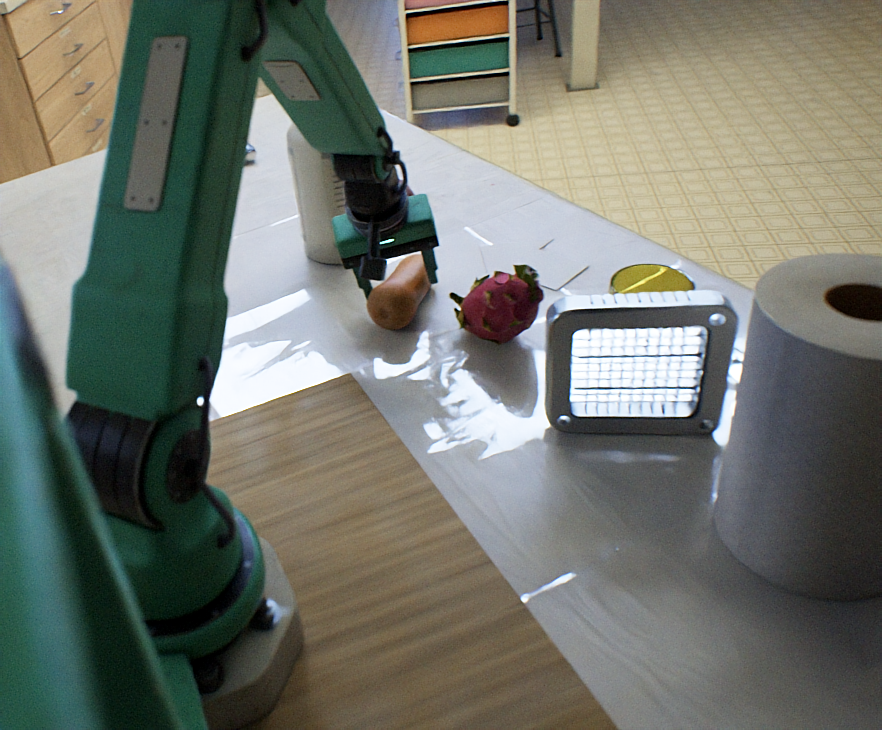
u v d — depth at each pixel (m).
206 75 0.517
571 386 0.758
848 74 2.883
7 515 0.133
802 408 0.538
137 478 0.504
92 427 0.528
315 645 0.643
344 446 0.820
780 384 0.546
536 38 3.840
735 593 0.623
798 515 0.578
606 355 0.735
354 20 4.711
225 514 0.550
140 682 0.289
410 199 0.915
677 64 3.257
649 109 2.972
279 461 0.821
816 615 0.596
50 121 2.808
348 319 1.023
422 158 1.364
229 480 0.813
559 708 0.566
